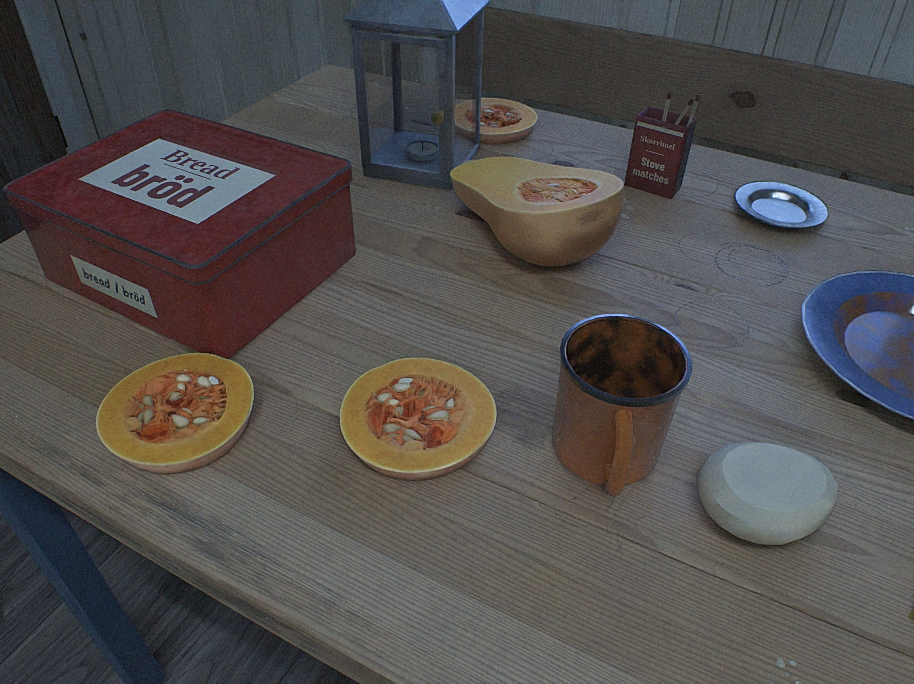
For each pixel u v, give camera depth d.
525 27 1.311
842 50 1.102
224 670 1.119
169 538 0.455
